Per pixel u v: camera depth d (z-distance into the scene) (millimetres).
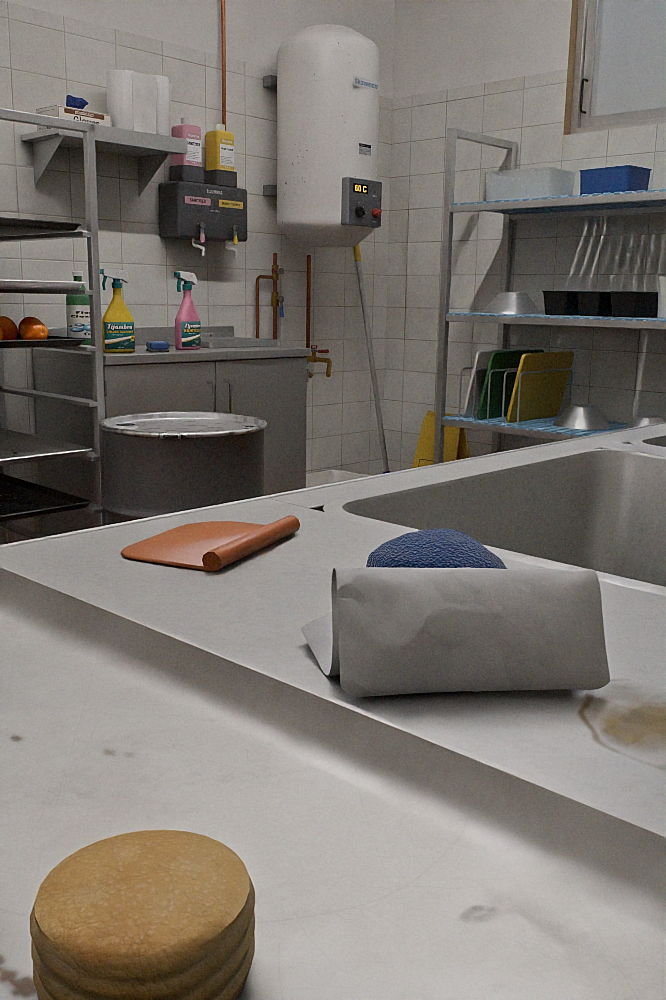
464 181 4117
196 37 3510
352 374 4429
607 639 538
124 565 667
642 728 424
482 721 430
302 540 744
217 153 3534
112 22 3254
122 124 3170
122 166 3371
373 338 4496
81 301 3123
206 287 3728
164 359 3072
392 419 4603
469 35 3995
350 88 3550
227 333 3815
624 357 3713
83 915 243
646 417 3368
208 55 3561
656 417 3365
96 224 2622
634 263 3629
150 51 3379
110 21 3248
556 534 1178
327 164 3590
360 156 3629
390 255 4465
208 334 3723
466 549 584
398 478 1008
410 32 4204
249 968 256
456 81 4073
